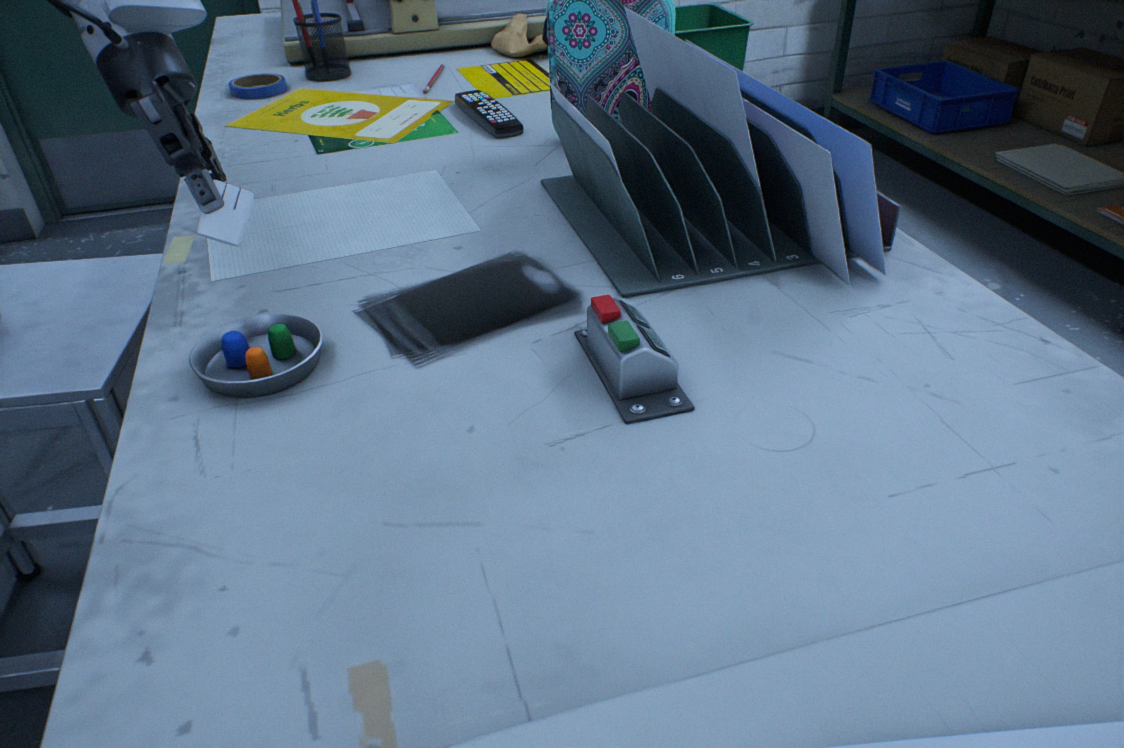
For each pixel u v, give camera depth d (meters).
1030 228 2.719
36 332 1.129
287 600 0.530
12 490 1.828
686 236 0.825
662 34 0.894
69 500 1.795
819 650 0.370
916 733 0.337
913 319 0.782
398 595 0.530
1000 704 0.347
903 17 3.340
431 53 1.647
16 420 1.030
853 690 0.353
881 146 3.371
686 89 0.900
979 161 2.622
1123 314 2.274
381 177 1.118
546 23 1.120
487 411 0.685
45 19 2.698
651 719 0.345
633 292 0.831
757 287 0.841
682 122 0.958
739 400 0.687
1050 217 2.359
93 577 0.552
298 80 1.512
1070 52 2.811
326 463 0.637
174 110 0.793
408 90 1.444
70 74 2.796
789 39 3.253
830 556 0.546
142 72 0.781
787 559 0.544
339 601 0.527
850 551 0.549
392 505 0.597
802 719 0.343
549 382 0.716
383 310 0.826
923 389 0.692
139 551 0.569
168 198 3.089
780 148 0.838
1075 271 2.476
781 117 0.900
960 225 2.755
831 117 3.297
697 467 0.620
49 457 1.915
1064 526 0.562
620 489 0.603
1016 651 0.367
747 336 0.767
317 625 0.513
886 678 0.358
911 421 0.658
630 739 0.338
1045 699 0.349
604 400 0.692
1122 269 2.476
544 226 0.976
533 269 0.888
